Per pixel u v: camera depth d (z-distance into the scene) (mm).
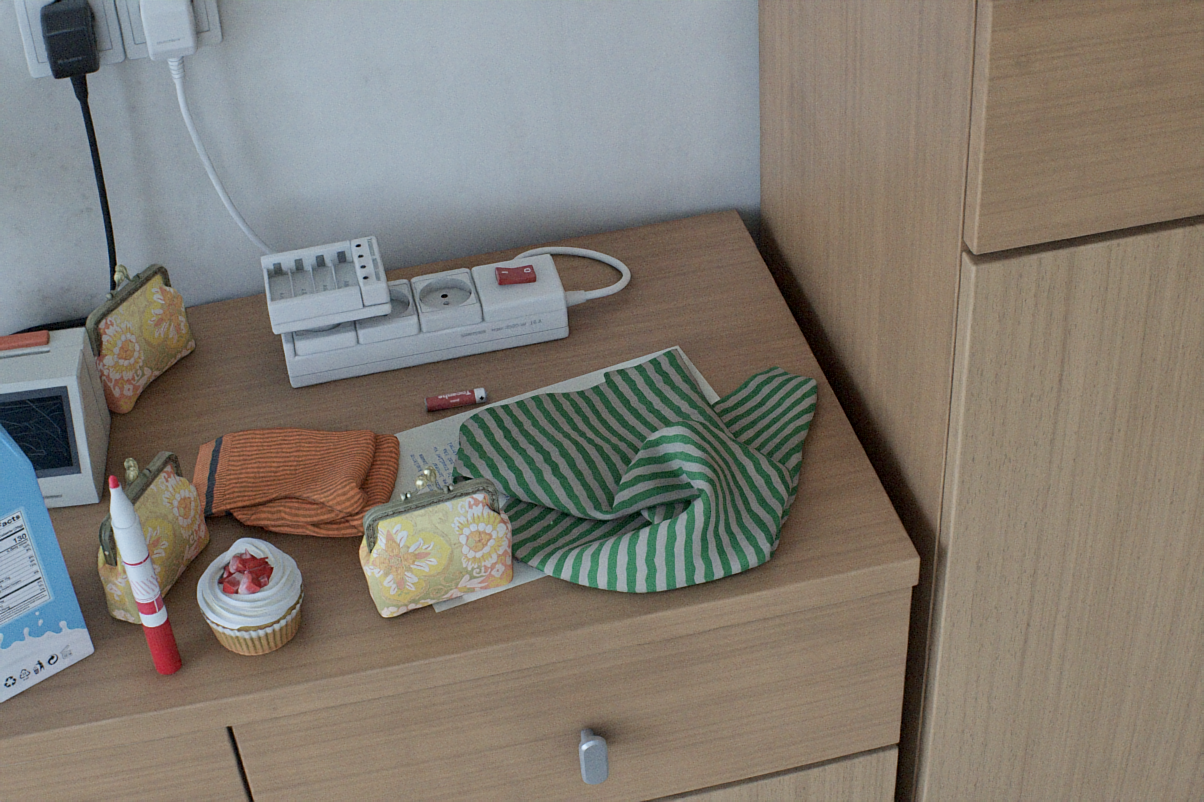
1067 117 1017
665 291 1434
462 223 1482
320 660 1150
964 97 1021
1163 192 1065
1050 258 1075
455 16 1370
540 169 1469
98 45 1301
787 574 1190
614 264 1457
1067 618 1278
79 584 1212
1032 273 1079
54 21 1259
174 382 1377
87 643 1154
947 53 1033
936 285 1130
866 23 1164
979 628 1261
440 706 1182
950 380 1140
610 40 1413
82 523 1259
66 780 1148
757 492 1219
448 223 1479
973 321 1091
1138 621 1300
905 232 1170
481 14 1374
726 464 1217
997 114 1004
